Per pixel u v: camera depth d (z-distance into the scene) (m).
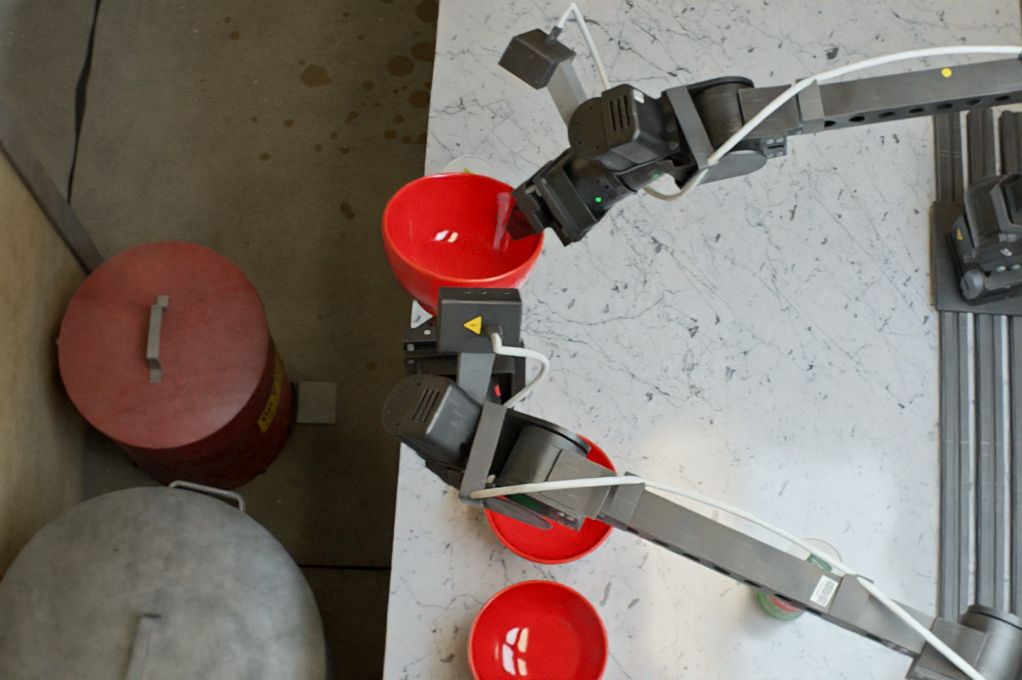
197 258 2.404
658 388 1.923
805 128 1.446
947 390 1.899
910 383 1.932
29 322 2.354
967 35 2.069
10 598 2.047
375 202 2.848
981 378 1.904
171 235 2.822
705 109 1.443
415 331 1.456
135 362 2.345
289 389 2.690
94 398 2.337
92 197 2.840
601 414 1.913
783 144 1.449
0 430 2.221
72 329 2.369
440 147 2.004
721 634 1.842
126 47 2.926
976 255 1.783
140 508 2.085
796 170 2.007
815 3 2.075
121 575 2.046
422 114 2.898
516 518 1.365
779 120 1.424
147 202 2.839
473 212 1.598
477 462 1.337
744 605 1.852
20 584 2.051
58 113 2.886
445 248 1.599
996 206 1.749
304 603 2.063
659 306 1.952
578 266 1.964
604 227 1.979
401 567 1.856
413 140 2.883
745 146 1.437
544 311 1.947
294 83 2.910
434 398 1.335
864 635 1.307
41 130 2.875
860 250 1.979
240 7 2.953
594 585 1.855
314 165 2.865
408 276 1.496
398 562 1.858
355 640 2.631
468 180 1.580
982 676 1.252
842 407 1.922
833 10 2.073
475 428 1.357
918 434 1.914
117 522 2.072
